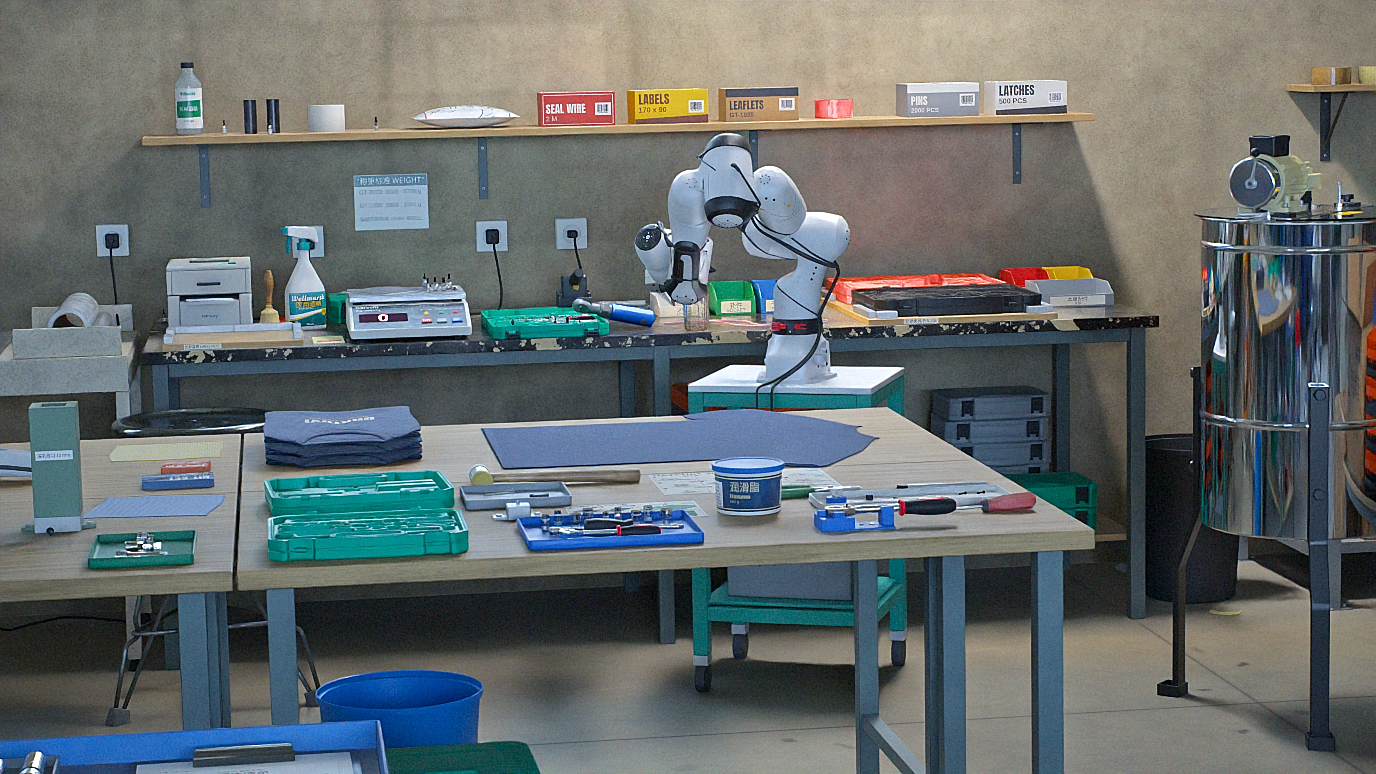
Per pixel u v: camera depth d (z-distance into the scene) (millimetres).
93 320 7019
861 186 7780
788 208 6305
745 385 6420
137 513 4434
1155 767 5805
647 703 6450
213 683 4591
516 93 7606
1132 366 7159
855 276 7810
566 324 6885
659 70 7656
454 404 7687
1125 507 8012
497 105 7602
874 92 7753
